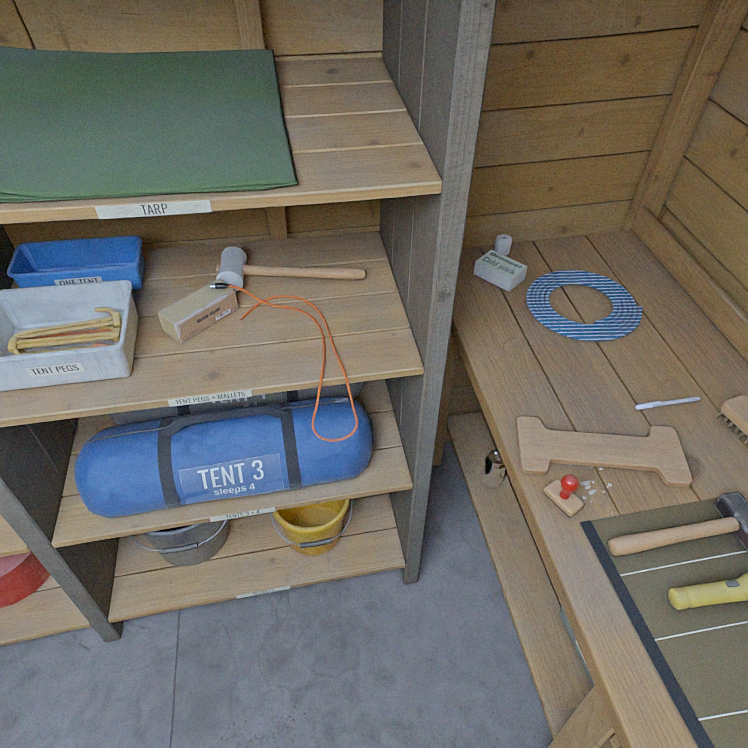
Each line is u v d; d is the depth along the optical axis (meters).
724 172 1.476
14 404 1.119
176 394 1.141
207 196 0.870
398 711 1.665
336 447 1.413
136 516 1.435
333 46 1.299
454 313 1.441
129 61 1.122
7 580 1.646
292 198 0.887
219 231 1.553
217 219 1.529
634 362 1.333
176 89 1.093
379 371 1.191
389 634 1.801
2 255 1.336
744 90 1.401
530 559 1.739
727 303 1.371
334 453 1.414
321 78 1.168
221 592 1.743
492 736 1.631
